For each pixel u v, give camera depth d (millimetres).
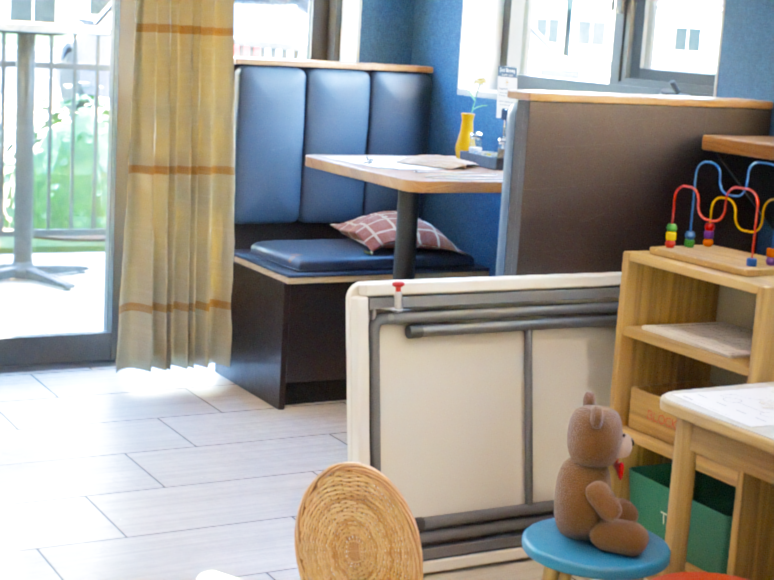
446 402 3017
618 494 3144
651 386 3105
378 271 4261
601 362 3216
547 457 3154
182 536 3128
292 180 4500
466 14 4545
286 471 3627
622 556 2358
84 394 4237
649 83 4013
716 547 2866
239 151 4405
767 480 2387
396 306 2853
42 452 3658
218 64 4410
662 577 2275
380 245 4294
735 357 2814
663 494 3003
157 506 3309
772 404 2541
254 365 4332
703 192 3332
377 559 2224
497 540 3059
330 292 4208
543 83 4438
